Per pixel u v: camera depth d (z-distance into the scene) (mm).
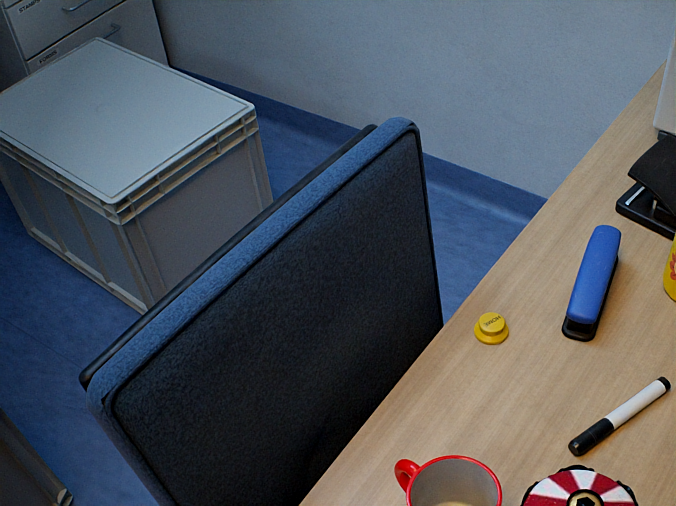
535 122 1850
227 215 1827
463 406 857
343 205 745
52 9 1825
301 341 783
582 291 898
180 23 2180
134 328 644
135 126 1648
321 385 847
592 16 1566
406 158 803
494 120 1907
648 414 860
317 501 781
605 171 1101
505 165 2001
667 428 850
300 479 879
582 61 1661
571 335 912
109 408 592
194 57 2266
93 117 1668
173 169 1601
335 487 791
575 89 1725
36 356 1775
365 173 761
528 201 2051
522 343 911
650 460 825
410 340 965
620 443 836
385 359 931
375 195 779
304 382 819
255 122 1732
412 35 1827
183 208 1691
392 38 1863
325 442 897
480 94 1866
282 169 2198
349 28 1901
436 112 1978
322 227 730
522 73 1761
